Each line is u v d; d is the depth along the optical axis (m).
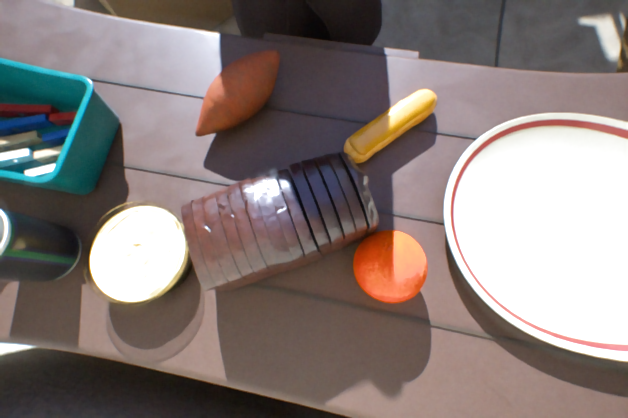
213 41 0.519
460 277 0.408
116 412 0.495
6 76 0.457
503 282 0.394
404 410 0.374
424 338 0.392
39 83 0.452
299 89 0.489
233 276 0.324
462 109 0.465
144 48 0.522
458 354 0.386
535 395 0.373
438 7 1.172
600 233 0.406
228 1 1.160
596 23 1.113
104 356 0.410
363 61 0.495
